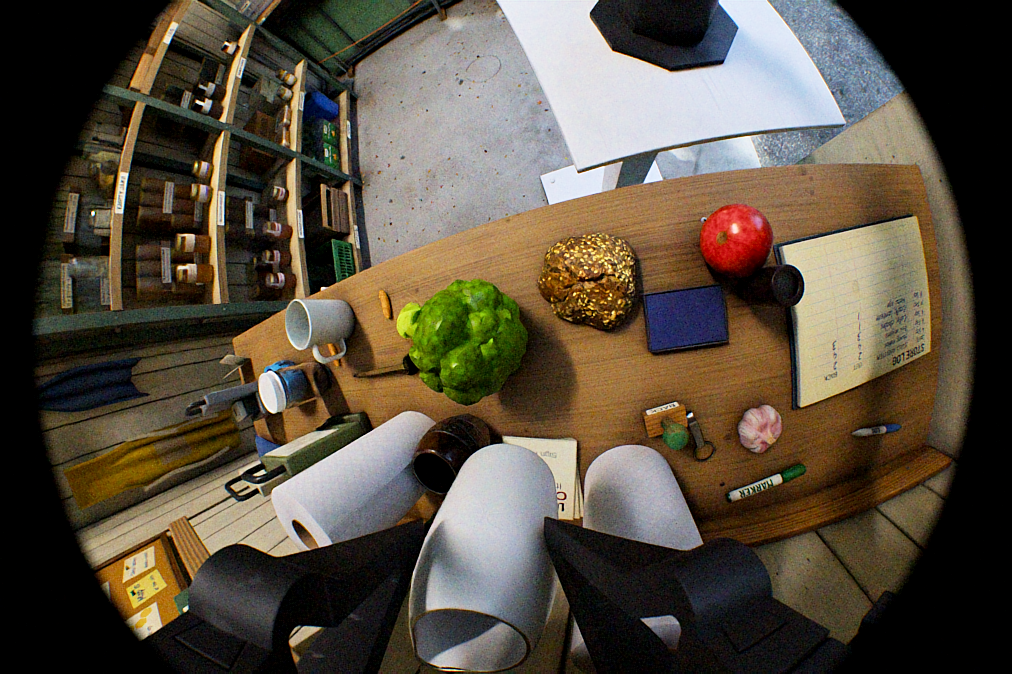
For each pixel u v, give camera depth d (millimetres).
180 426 609
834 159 269
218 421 779
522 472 125
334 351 438
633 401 302
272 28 869
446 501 111
